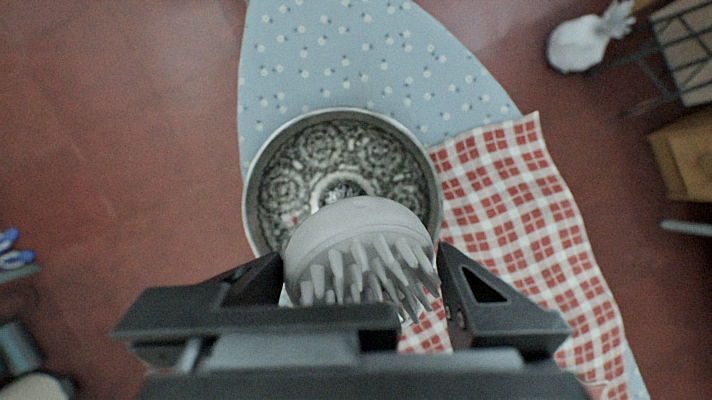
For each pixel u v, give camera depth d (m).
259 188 0.260
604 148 1.154
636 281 1.205
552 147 1.150
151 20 1.077
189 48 1.088
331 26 0.272
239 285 0.093
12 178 1.115
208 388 0.058
